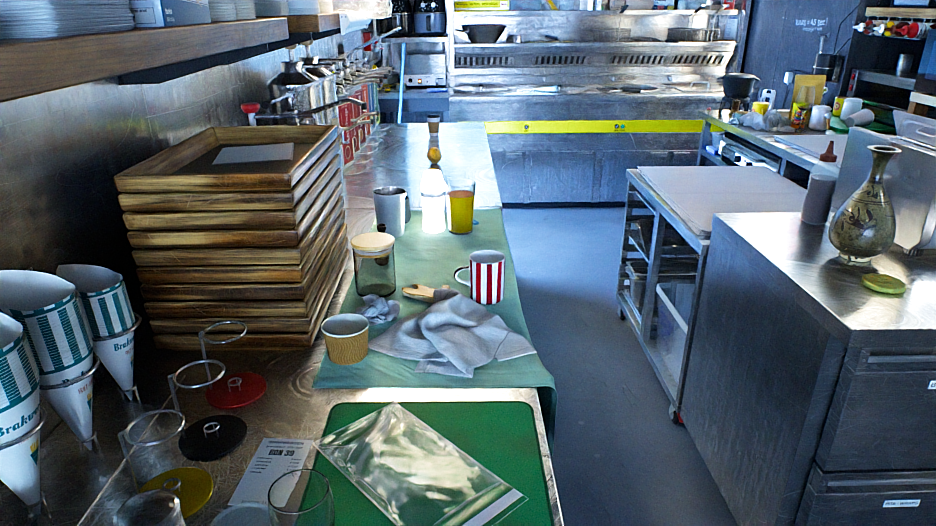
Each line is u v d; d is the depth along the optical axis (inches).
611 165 182.92
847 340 49.00
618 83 194.00
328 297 51.58
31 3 20.74
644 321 103.86
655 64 190.92
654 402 98.11
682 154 180.11
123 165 46.75
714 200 91.96
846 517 57.73
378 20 199.10
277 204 41.05
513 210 189.15
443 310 48.11
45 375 31.78
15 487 29.65
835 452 54.41
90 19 23.33
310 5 62.31
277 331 45.33
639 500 78.82
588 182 185.14
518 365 44.23
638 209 188.63
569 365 108.50
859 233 58.54
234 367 44.54
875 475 57.07
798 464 57.61
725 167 110.03
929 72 108.20
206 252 42.48
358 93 107.23
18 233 35.30
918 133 63.44
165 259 42.78
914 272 58.30
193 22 33.53
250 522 28.66
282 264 43.56
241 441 36.73
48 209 37.98
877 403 52.16
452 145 112.55
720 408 73.96
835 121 127.92
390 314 50.76
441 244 66.57
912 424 53.11
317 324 47.59
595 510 77.40
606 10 182.54
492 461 34.85
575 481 82.19
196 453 35.67
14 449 28.38
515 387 41.75
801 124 124.26
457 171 95.22
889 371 50.90
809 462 57.50
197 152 51.30
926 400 52.03
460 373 43.20
